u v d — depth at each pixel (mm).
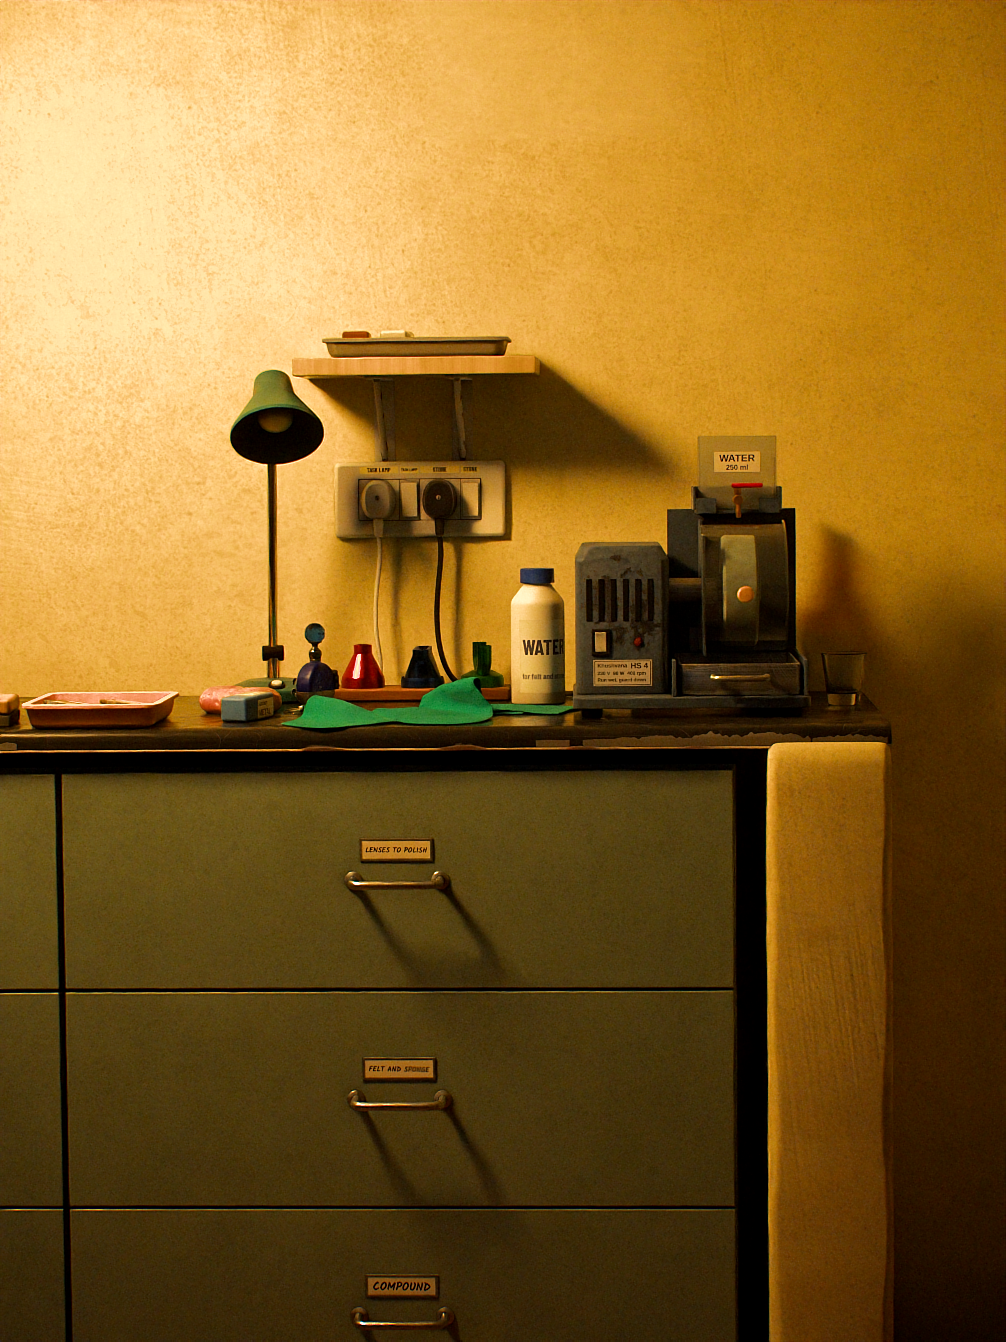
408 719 3261
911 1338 3660
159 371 3616
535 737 3198
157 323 3612
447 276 3593
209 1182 3259
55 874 3242
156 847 3235
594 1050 3230
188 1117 3254
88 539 3634
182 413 3618
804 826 3178
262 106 3588
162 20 3586
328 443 3613
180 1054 3250
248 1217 3259
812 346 3581
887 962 3185
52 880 3242
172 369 3615
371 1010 3238
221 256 3603
